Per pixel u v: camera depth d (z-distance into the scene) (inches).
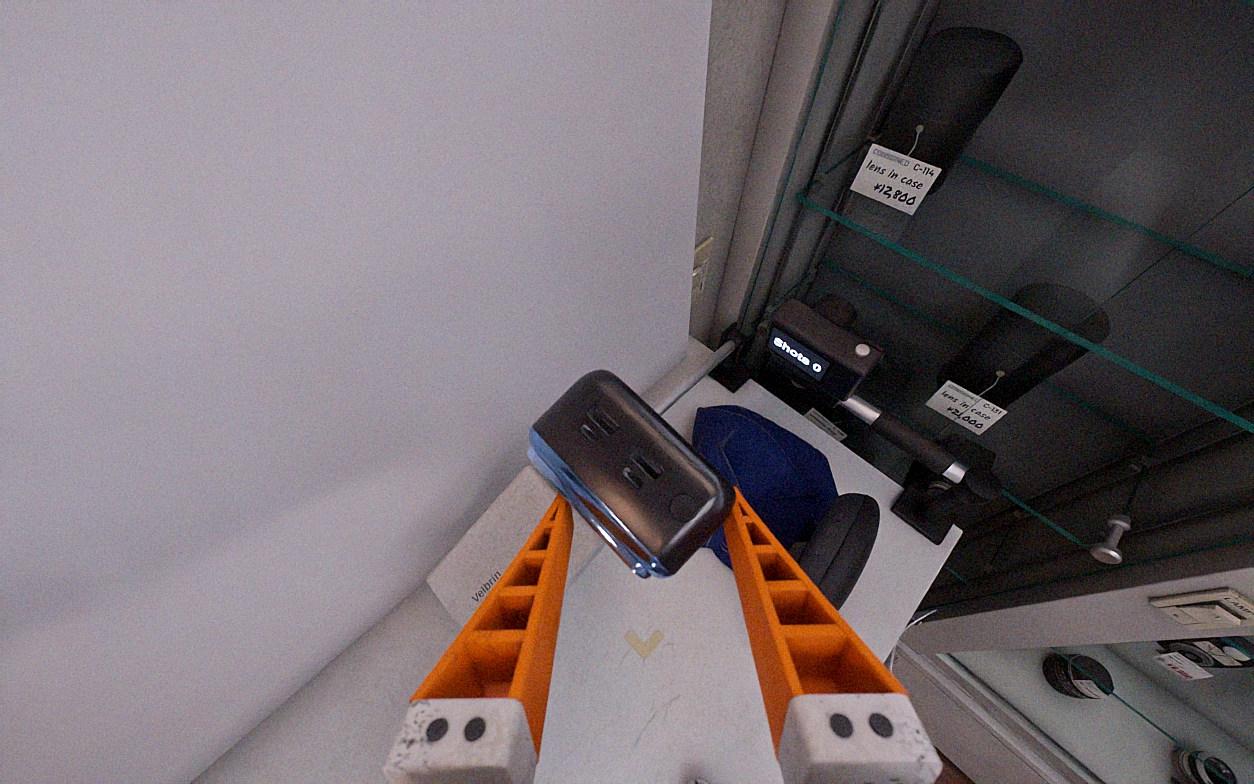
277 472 11.43
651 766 16.05
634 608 18.77
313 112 7.96
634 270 17.43
